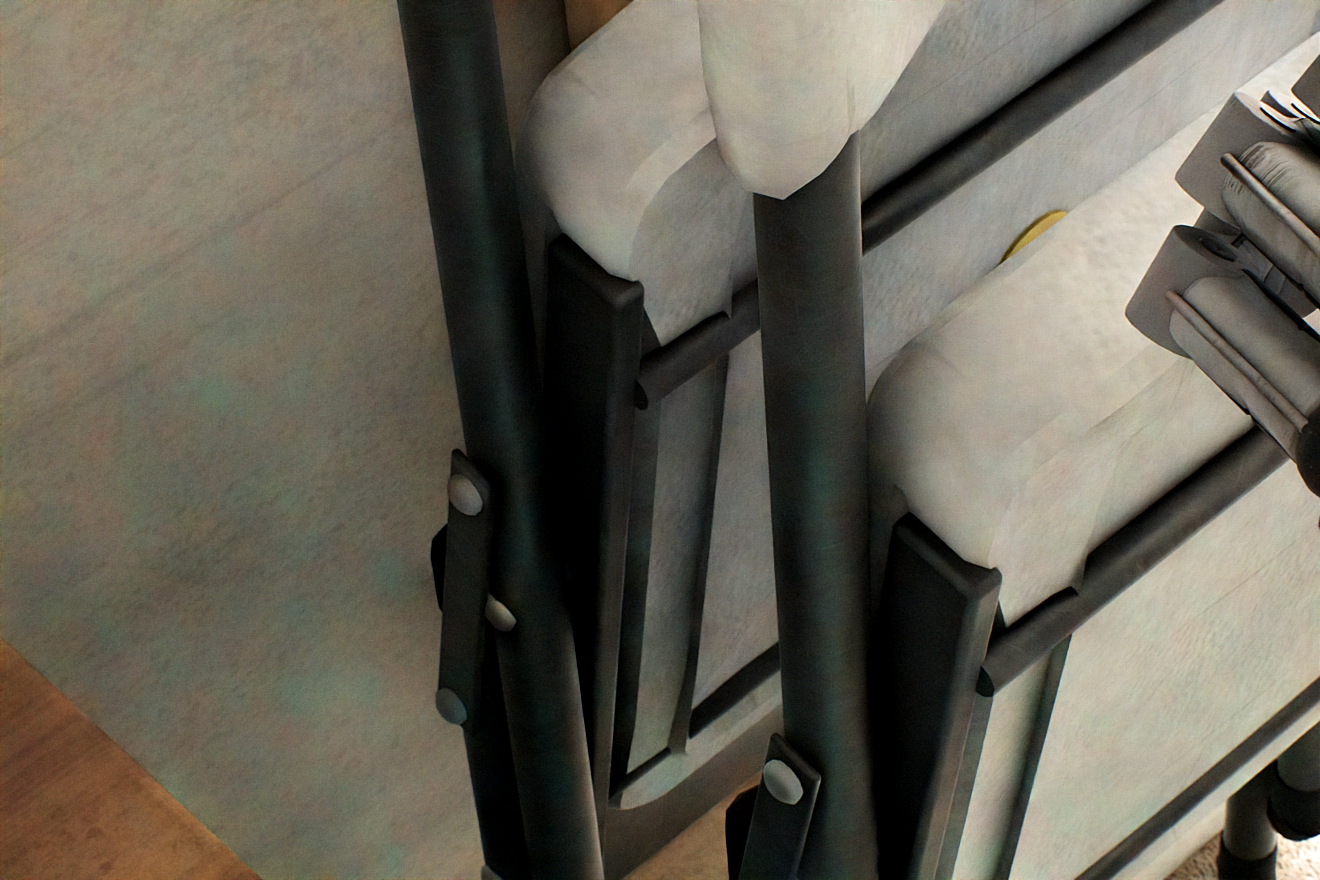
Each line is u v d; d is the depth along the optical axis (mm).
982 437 813
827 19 706
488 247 909
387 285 1104
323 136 1047
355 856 1260
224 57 1000
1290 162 564
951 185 1002
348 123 1052
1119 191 820
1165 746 1060
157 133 997
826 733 885
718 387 995
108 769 863
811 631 856
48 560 1060
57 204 984
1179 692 1033
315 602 1164
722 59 716
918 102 983
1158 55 1074
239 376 1077
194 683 1141
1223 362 565
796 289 768
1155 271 579
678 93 883
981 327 812
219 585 1124
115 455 1056
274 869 1228
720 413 1002
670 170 889
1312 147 569
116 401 1044
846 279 770
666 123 884
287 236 1059
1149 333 578
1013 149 1017
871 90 735
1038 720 941
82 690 1103
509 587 1011
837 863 926
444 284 927
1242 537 975
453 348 946
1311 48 850
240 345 1070
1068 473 827
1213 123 575
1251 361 560
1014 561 848
